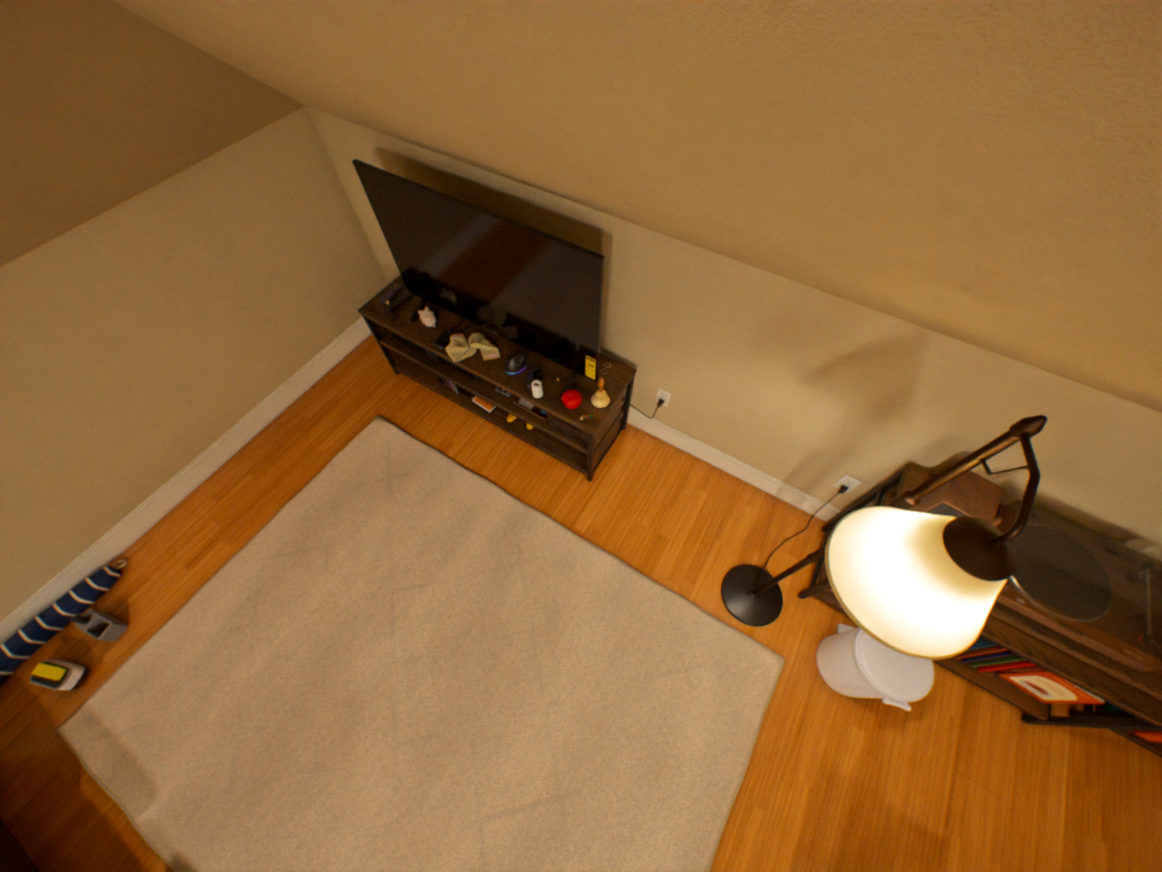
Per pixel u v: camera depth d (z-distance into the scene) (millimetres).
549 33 282
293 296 2376
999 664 1694
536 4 251
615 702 1856
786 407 1826
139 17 1030
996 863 1599
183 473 2289
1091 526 1490
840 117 247
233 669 1932
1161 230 236
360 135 1969
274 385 2517
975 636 852
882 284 785
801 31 186
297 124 2025
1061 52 147
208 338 2111
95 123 1217
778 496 2307
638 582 2098
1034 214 275
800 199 442
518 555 2173
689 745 1779
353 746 1788
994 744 1777
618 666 1924
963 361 1309
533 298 1766
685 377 2021
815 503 2184
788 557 2162
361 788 1719
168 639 1992
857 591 877
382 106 973
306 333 2542
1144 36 130
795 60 209
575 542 2199
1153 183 198
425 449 2473
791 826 1655
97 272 1676
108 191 1527
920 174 280
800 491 2188
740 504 2303
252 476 2410
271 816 1679
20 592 1926
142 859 1625
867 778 1726
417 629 2007
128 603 2081
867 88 209
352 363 2805
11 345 1571
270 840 1644
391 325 2244
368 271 2712
